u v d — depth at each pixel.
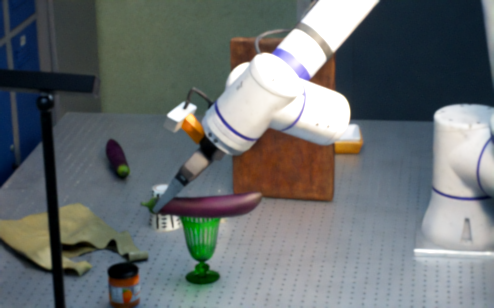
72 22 4.627
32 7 4.351
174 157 3.604
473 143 2.874
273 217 3.192
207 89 4.950
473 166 2.865
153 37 4.916
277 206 3.257
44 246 2.965
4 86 1.972
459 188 2.932
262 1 4.801
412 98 4.861
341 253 2.985
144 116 3.946
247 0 4.809
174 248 3.030
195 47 4.902
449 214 2.960
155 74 4.964
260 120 2.312
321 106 2.368
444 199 2.962
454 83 4.816
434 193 2.994
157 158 3.599
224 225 3.151
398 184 3.381
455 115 2.945
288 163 3.260
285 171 3.269
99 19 4.928
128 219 3.198
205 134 2.384
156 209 2.444
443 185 2.955
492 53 2.679
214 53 4.898
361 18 2.559
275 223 3.156
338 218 3.178
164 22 4.890
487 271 2.881
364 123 3.844
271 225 3.145
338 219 3.172
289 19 4.807
